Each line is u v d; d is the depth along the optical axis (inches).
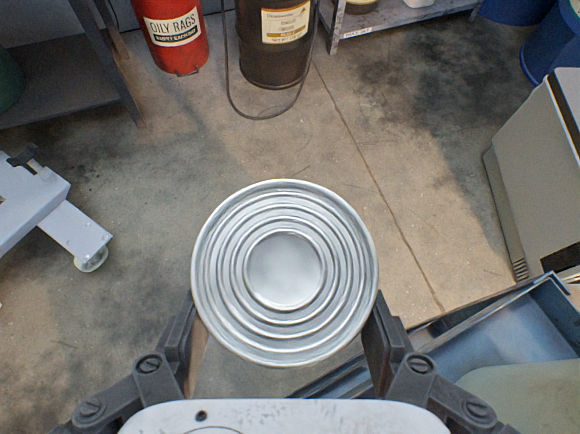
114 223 56.63
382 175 61.64
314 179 60.95
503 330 19.82
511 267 55.37
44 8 65.37
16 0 62.80
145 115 65.61
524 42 75.25
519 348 19.45
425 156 63.52
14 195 49.46
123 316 50.79
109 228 56.26
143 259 54.32
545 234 47.44
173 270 53.74
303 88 69.33
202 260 6.57
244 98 67.90
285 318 6.36
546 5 74.72
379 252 55.81
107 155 61.83
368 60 72.91
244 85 69.25
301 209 6.79
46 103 57.52
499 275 54.78
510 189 54.62
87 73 60.38
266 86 68.25
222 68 70.93
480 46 75.48
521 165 52.22
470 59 73.81
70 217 50.42
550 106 46.80
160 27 60.34
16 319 50.23
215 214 6.60
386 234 57.10
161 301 51.80
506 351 19.36
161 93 67.87
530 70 71.15
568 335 19.32
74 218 50.37
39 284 52.34
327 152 63.31
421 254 55.85
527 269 51.60
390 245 56.34
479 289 53.79
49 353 48.52
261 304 6.39
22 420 45.21
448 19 78.74
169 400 4.68
